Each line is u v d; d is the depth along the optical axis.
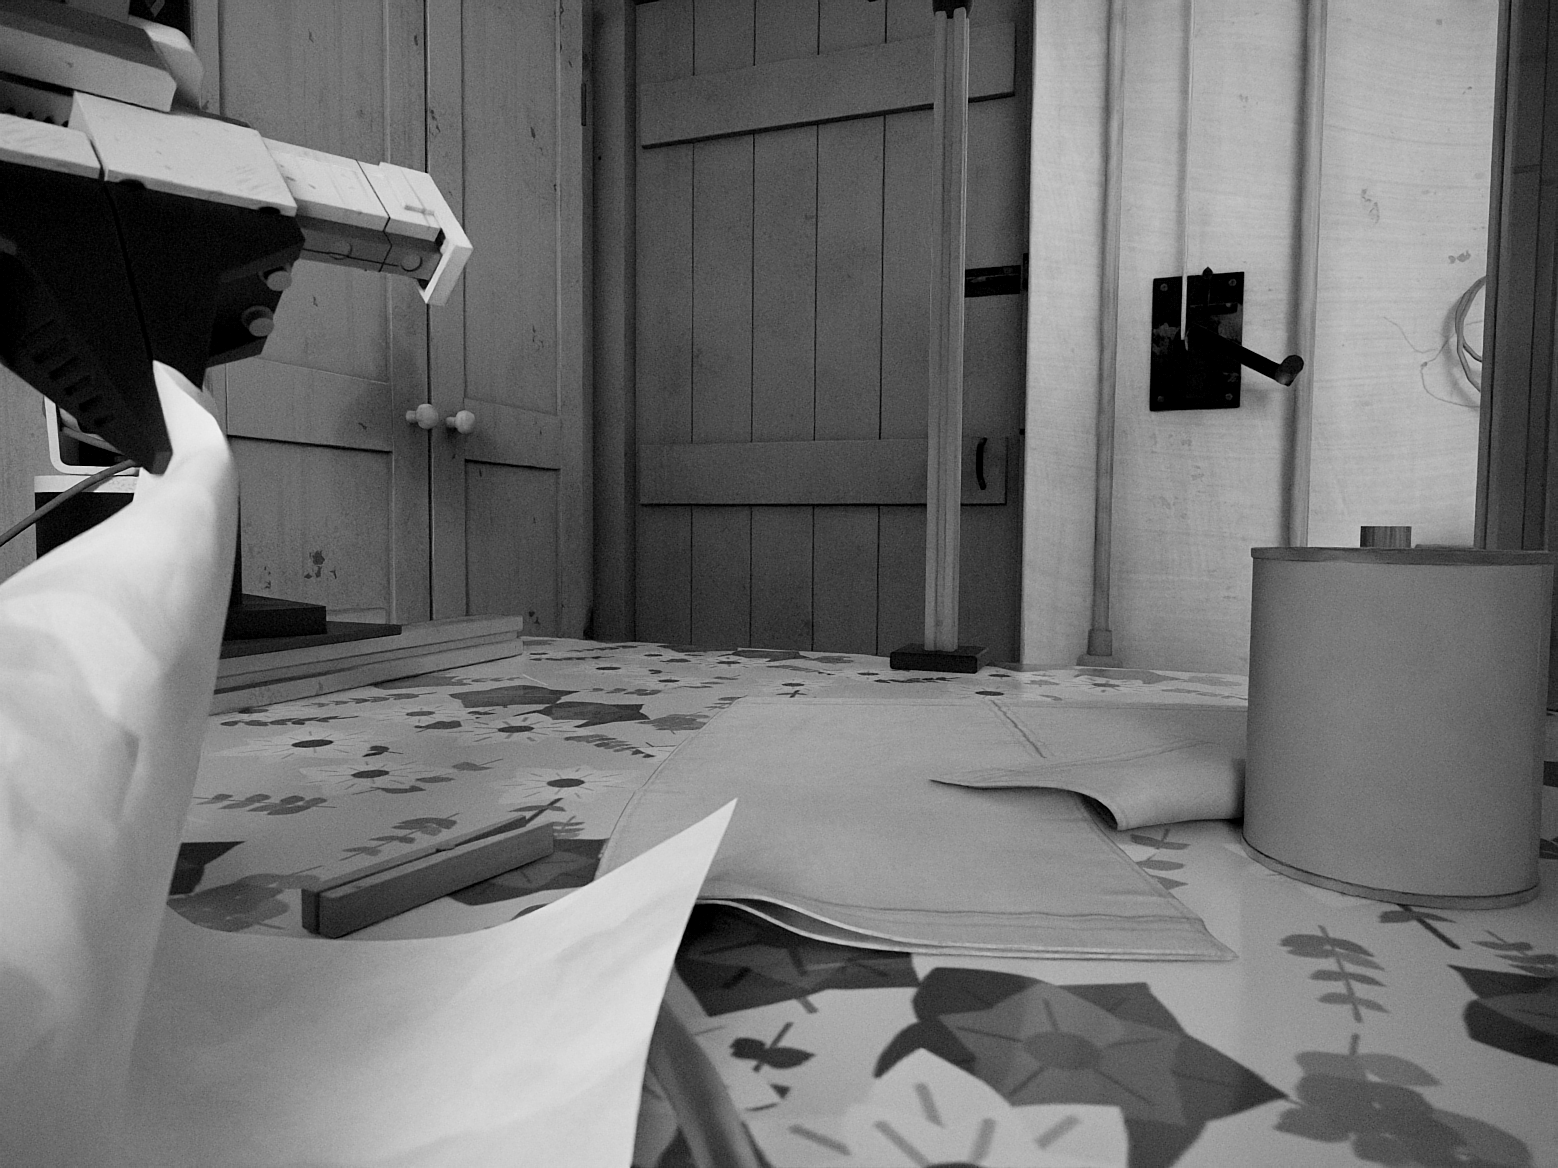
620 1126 0.125
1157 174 1.442
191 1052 0.175
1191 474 1.444
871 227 1.869
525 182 1.600
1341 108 1.356
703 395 2.009
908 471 1.844
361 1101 0.162
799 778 0.375
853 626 1.919
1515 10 0.576
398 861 0.255
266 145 0.252
